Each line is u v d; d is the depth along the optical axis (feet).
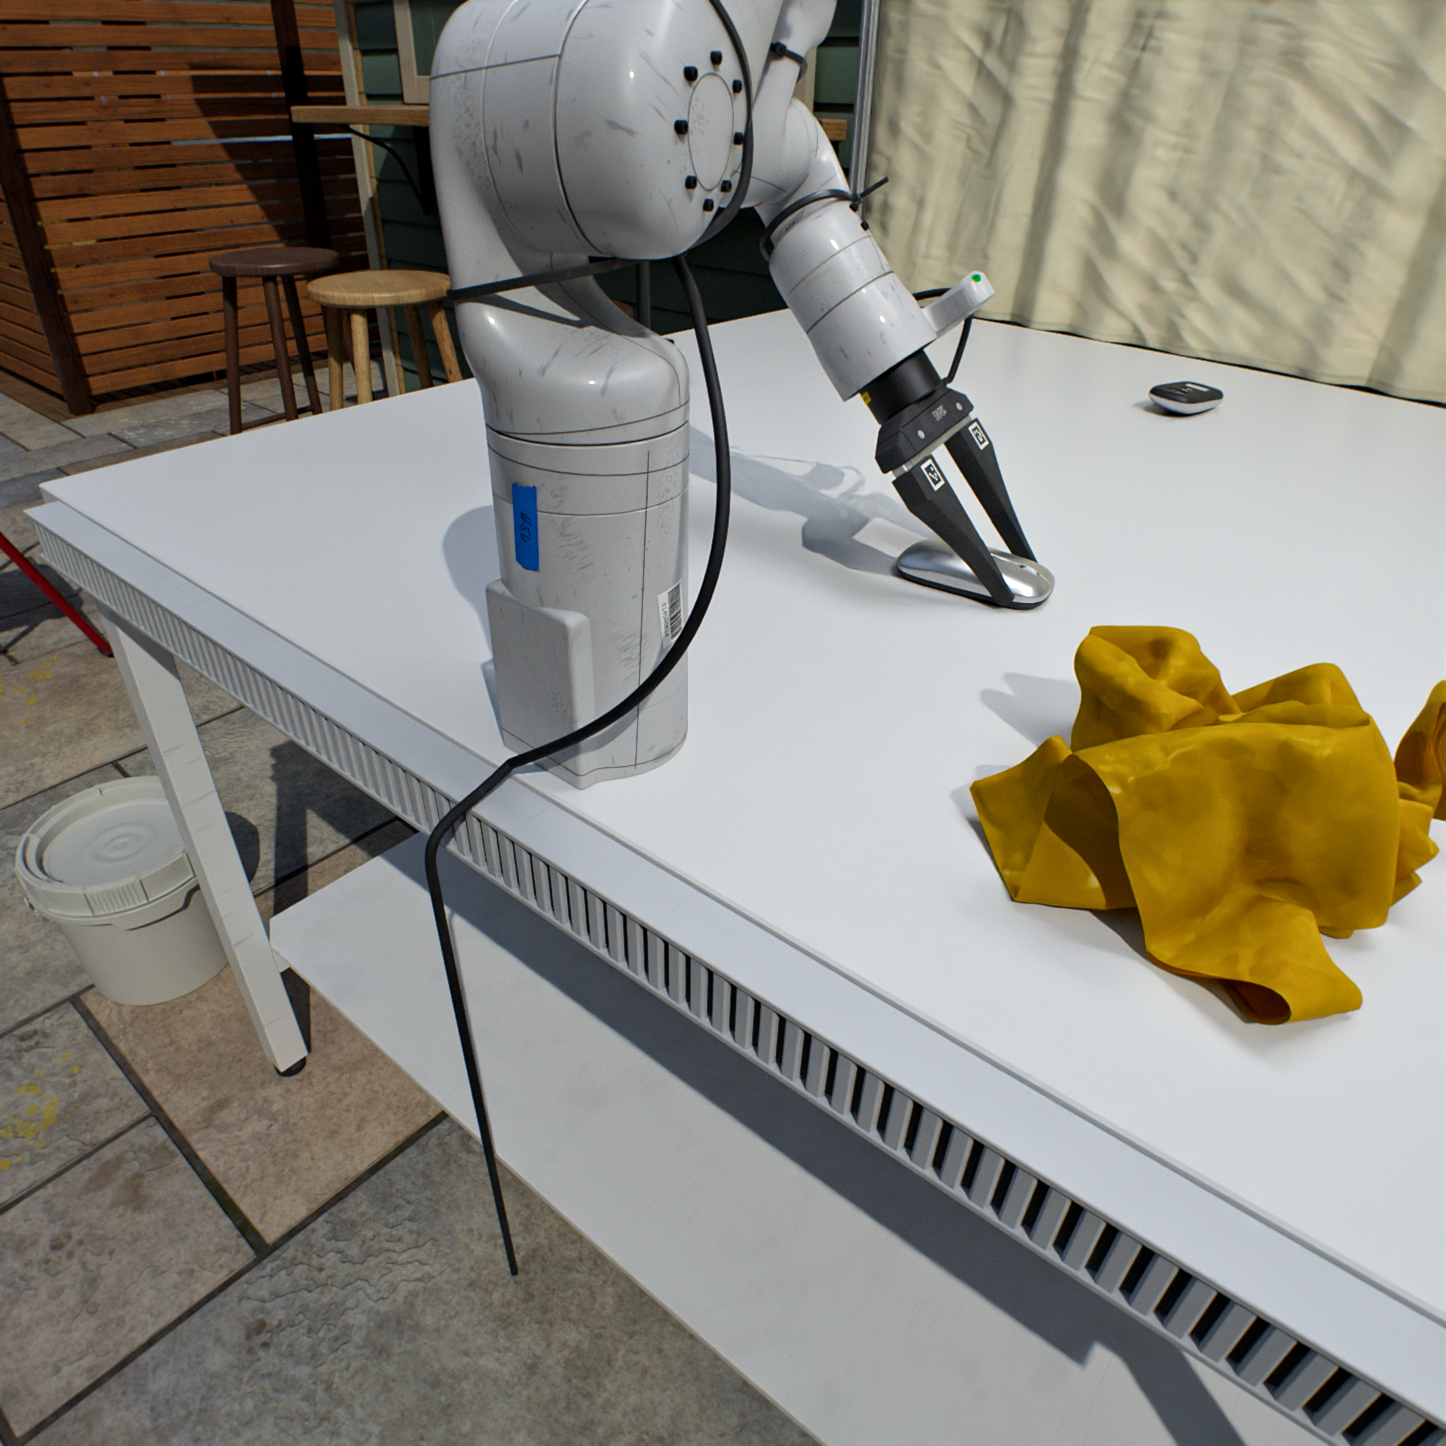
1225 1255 0.973
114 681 6.863
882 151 5.064
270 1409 3.088
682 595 1.534
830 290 2.005
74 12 10.723
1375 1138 1.078
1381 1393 0.880
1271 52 3.827
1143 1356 2.614
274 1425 3.049
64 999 4.493
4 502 9.747
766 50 1.255
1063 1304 2.735
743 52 1.154
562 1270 3.525
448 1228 3.643
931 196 5.004
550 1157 3.092
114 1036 4.316
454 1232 3.630
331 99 13.364
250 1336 3.277
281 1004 3.978
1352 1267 0.956
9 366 13.636
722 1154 3.120
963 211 4.960
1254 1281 0.950
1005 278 4.958
